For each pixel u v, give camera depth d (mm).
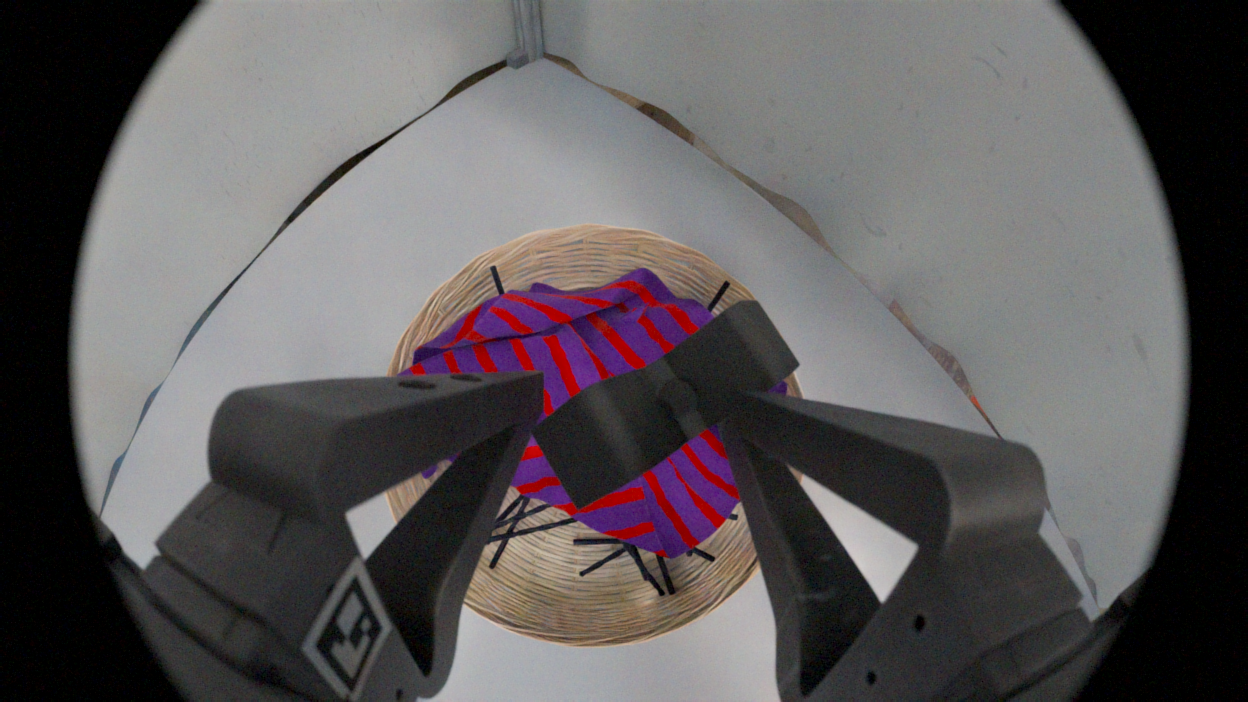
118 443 237
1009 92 141
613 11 316
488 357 259
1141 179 92
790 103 282
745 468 90
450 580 61
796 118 290
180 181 201
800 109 281
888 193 269
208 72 164
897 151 239
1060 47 92
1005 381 281
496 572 259
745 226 359
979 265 246
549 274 313
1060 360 217
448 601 60
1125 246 129
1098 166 117
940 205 243
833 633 58
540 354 266
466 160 370
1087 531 242
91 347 169
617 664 251
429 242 341
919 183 241
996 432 1045
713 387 99
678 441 95
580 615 241
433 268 333
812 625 58
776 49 248
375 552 62
